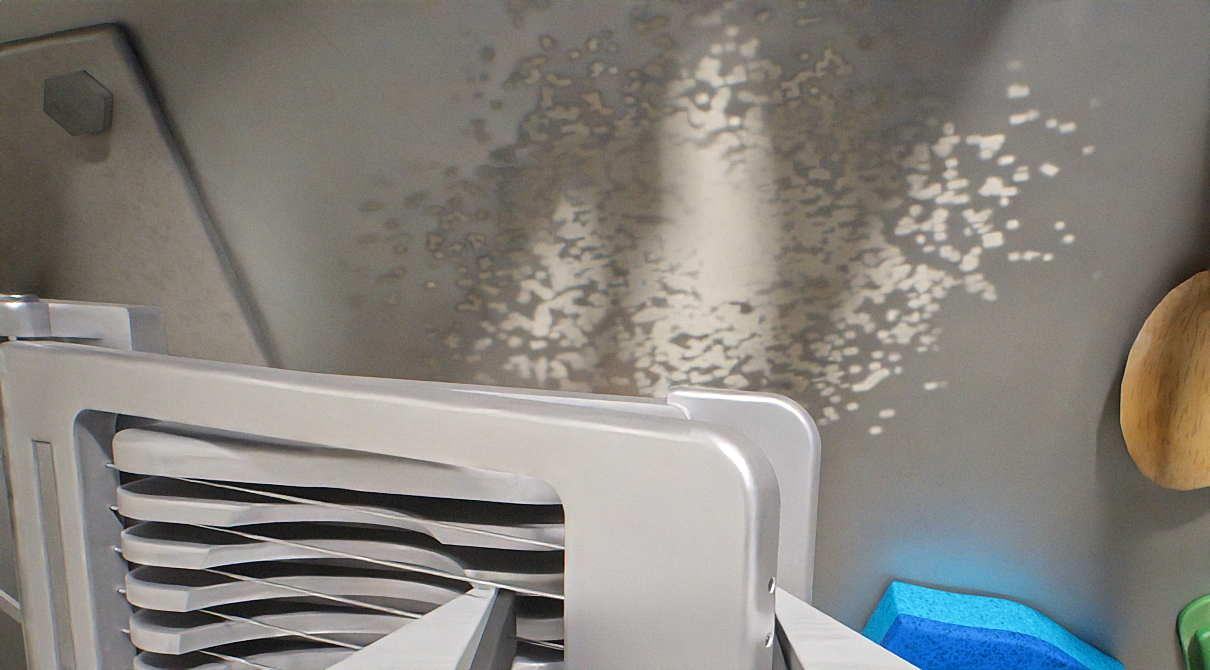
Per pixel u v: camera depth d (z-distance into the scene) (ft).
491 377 1.123
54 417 0.495
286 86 0.957
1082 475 1.250
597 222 1.045
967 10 0.973
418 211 1.026
